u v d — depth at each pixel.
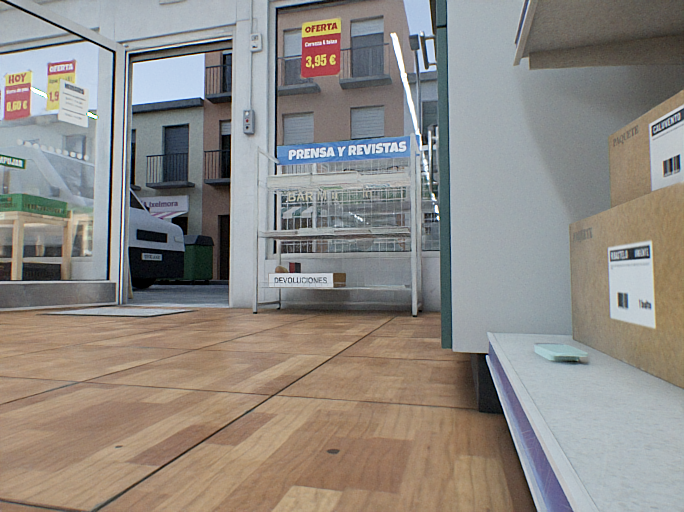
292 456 0.574
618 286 0.466
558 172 0.739
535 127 0.752
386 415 0.743
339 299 3.048
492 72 0.775
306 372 1.077
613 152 0.547
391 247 3.292
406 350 1.396
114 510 0.442
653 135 0.466
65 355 1.317
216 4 3.492
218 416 0.739
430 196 3.266
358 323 2.203
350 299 3.094
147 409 0.779
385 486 0.492
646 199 0.403
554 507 0.222
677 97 0.428
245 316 2.601
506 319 0.746
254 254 2.803
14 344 1.534
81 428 0.682
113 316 2.614
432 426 0.688
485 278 0.758
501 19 0.776
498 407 0.751
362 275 3.083
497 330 0.749
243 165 3.355
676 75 0.704
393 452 0.587
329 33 3.314
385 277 3.042
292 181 2.772
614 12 0.590
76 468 0.540
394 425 0.693
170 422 0.709
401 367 1.135
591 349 0.540
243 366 1.151
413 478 0.511
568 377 0.391
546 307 0.732
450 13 0.798
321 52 3.322
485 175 0.768
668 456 0.219
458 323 0.765
